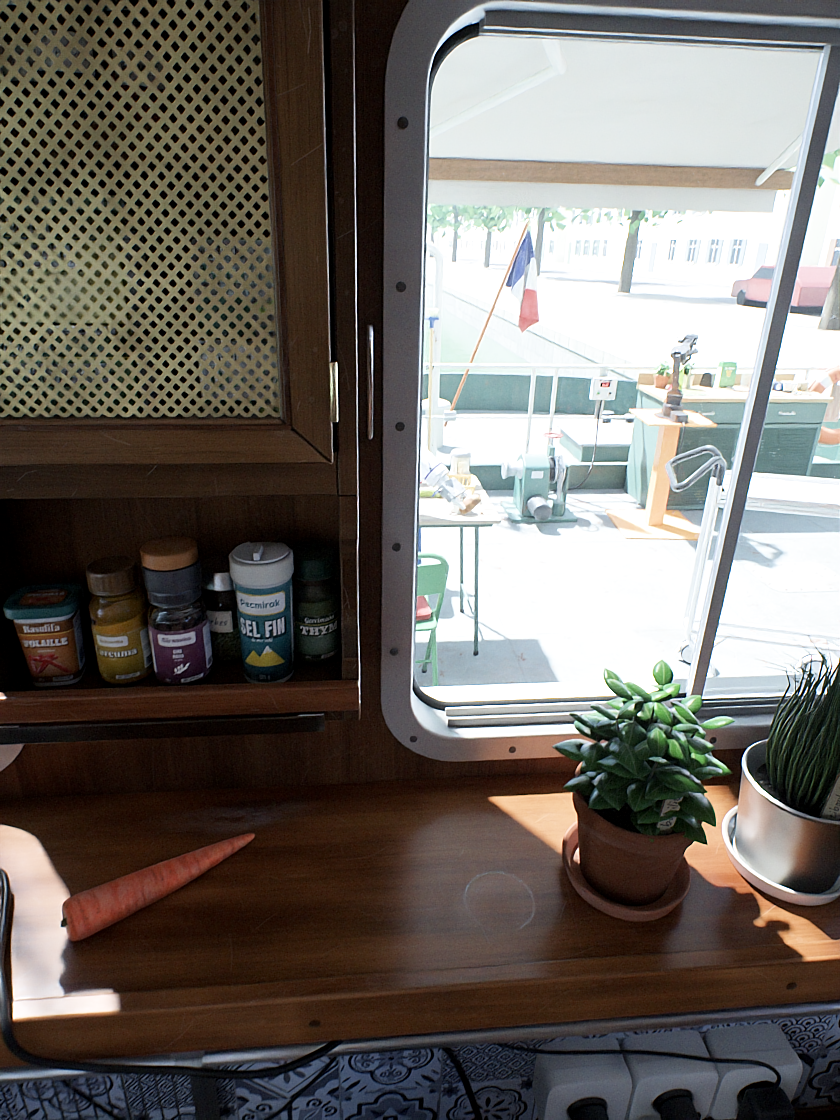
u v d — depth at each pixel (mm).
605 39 539
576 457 6471
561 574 4199
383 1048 605
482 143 2249
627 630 3601
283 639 595
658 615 3755
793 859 617
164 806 723
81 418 471
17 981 551
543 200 2532
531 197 2525
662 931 603
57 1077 581
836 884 645
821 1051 744
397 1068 688
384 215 539
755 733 781
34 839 680
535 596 3929
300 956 575
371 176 531
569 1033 620
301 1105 698
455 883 644
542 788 759
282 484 518
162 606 568
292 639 609
